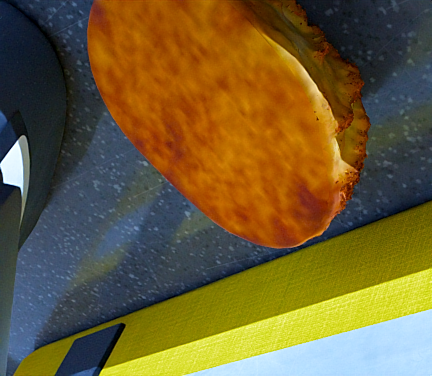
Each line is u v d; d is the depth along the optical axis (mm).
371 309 194
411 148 200
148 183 240
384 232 212
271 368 204
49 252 285
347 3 174
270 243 188
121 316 306
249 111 163
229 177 180
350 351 186
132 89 177
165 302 279
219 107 167
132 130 187
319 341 197
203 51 159
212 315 248
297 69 152
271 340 215
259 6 156
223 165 178
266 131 164
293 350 203
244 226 188
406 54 180
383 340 181
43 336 337
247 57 154
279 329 216
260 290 237
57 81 206
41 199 242
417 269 191
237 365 216
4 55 190
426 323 174
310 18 179
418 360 168
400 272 195
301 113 156
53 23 202
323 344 195
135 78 175
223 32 153
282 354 205
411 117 193
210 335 241
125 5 162
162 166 189
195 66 163
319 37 165
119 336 286
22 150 198
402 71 183
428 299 181
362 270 207
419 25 173
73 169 245
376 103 193
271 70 153
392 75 185
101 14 167
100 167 241
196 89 167
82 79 214
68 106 224
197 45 159
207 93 166
